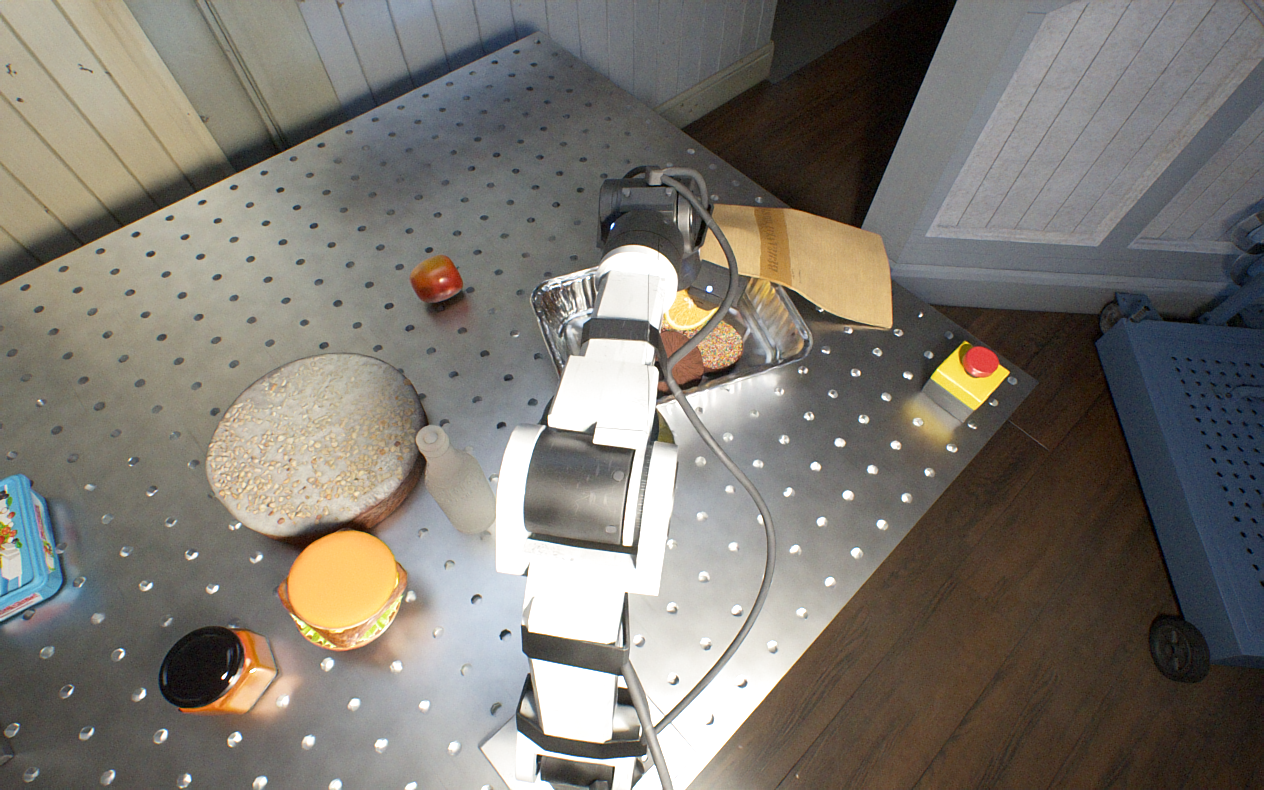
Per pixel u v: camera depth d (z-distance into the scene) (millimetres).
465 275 944
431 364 865
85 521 741
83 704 648
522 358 875
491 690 668
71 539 730
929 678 1369
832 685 1354
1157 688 1376
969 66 1316
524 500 338
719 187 1058
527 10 1521
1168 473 1456
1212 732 1337
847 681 1359
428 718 653
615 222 478
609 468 340
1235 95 1307
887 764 1285
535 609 345
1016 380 889
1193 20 1203
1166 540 1445
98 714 644
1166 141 1425
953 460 822
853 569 747
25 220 1151
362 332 887
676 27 1905
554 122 1124
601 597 348
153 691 656
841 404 858
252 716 648
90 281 913
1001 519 1556
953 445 836
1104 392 1752
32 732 634
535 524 346
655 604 718
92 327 874
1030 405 1722
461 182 1041
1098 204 1584
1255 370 1586
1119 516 1571
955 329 928
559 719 436
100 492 759
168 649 676
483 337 890
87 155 1152
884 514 782
